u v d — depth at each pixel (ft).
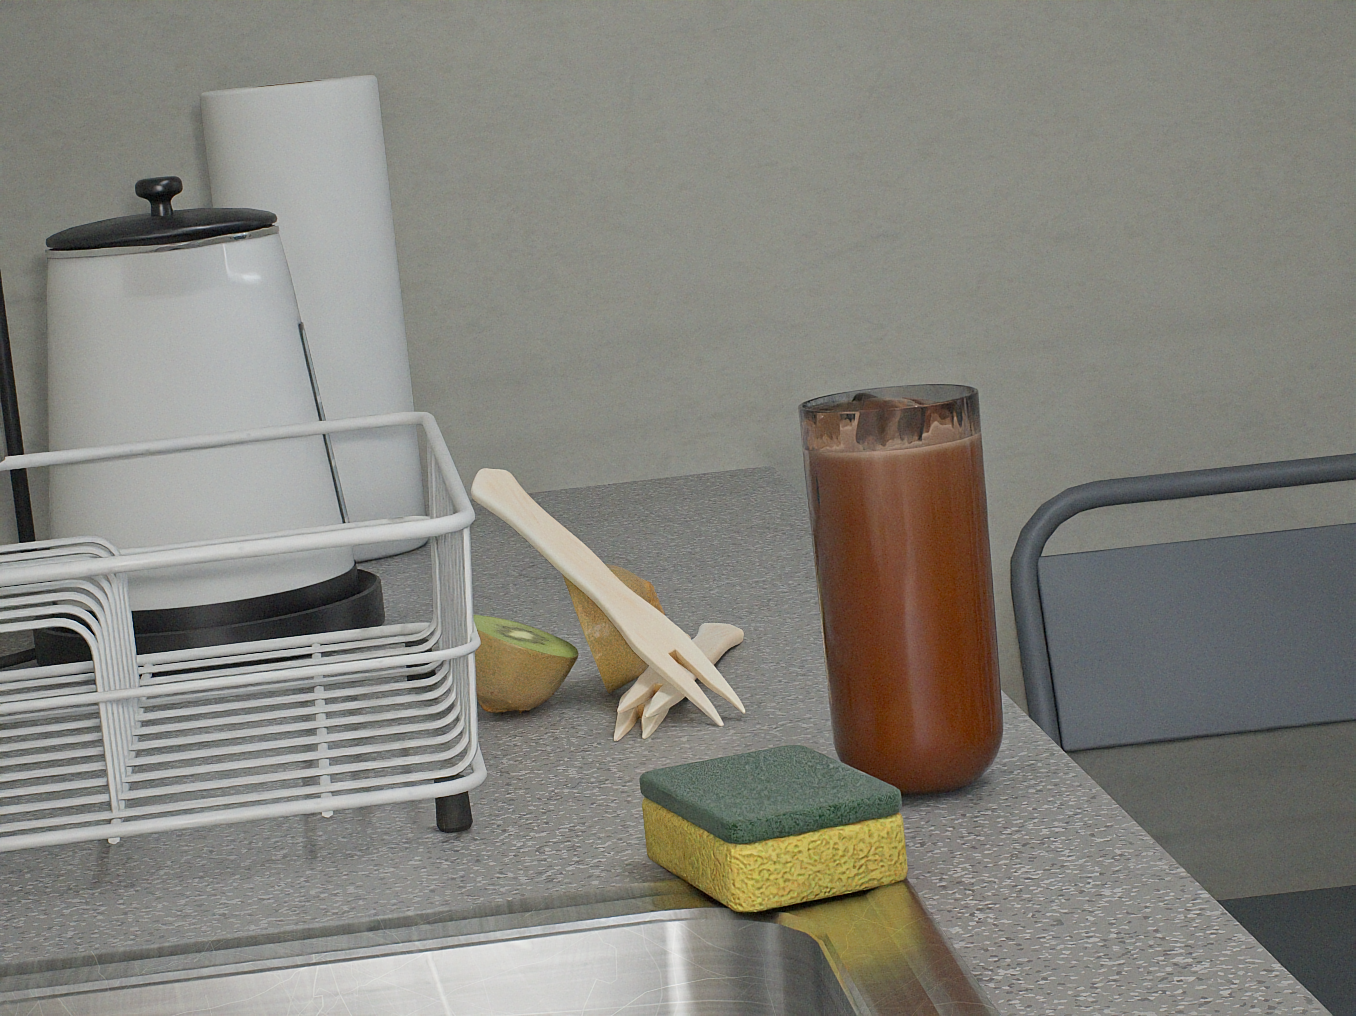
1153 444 9.095
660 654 4.648
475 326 8.853
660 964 3.634
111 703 4.165
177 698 4.757
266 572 5.367
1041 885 3.615
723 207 8.878
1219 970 3.251
